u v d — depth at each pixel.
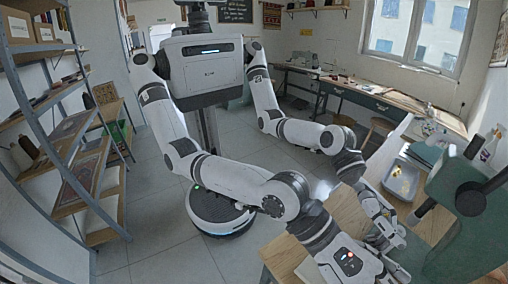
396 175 0.415
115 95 1.817
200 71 0.514
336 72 2.316
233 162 0.302
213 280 0.832
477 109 0.768
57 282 0.407
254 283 0.821
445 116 1.046
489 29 0.500
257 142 2.075
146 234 1.054
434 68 1.249
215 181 0.291
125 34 2.733
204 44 0.476
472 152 0.115
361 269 0.157
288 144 2.030
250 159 1.804
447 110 1.175
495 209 0.078
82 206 0.680
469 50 0.779
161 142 0.400
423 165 0.447
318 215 0.197
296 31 2.724
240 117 2.679
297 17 2.567
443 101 1.215
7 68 0.236
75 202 0.687
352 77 2.058
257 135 2.213
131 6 3.912
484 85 0.697
